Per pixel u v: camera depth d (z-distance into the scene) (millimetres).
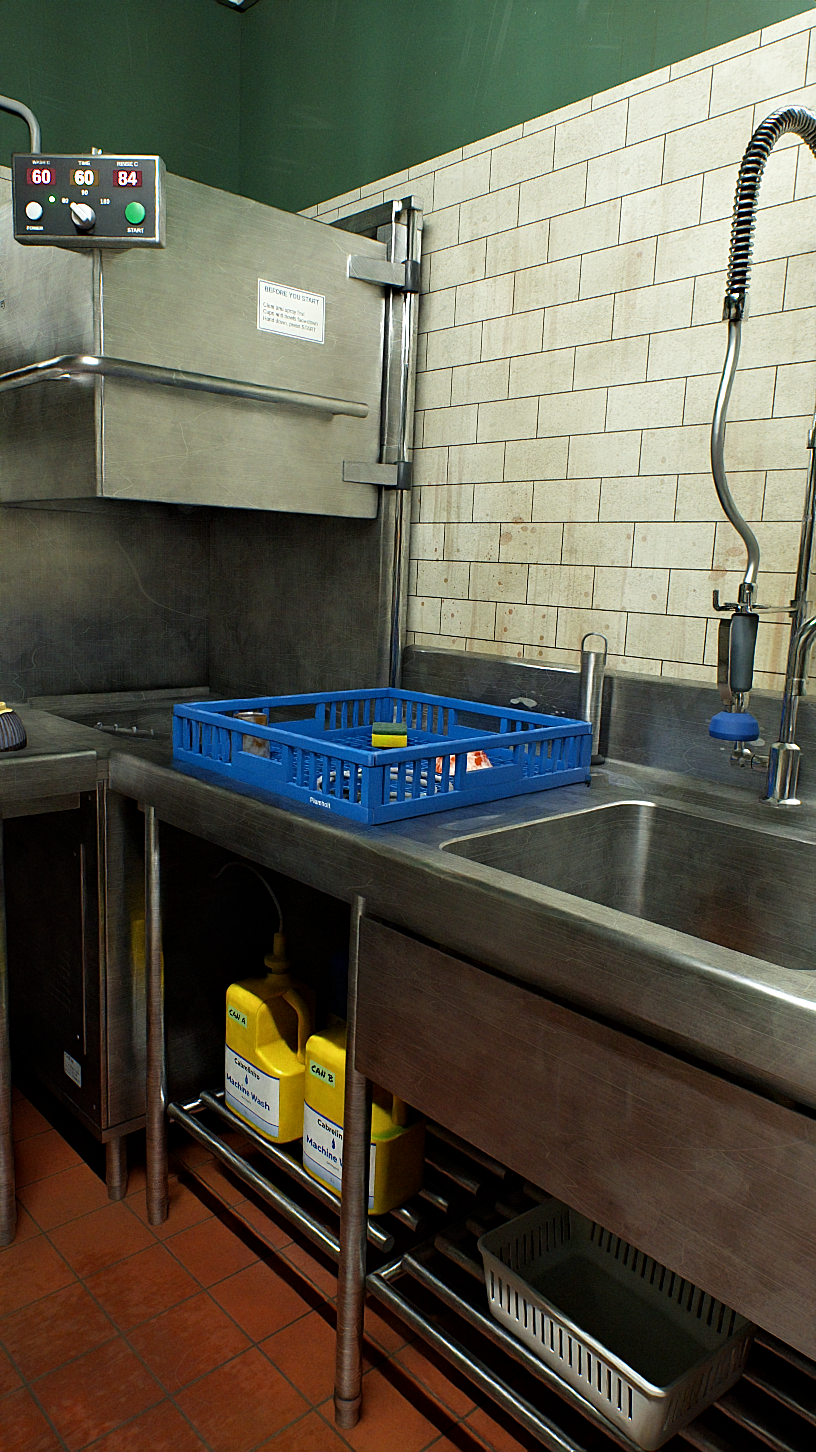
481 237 1847
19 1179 1883
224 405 1704
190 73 2283
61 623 2239
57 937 1818
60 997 1832
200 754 1591
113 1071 1750
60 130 2108
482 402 1880
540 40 1708
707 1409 1423
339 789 1329
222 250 1656
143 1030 1778
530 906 972
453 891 1050
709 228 1505
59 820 1774
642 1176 930
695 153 1512
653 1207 924
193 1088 1875
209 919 1838
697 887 1439
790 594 1460
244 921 1894
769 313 1447
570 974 939
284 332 1762
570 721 1632
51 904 1826
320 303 1804
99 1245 1712
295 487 1830
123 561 2317
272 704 1759
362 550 2027
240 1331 1534
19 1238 1721
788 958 1340
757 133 1135
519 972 1046
